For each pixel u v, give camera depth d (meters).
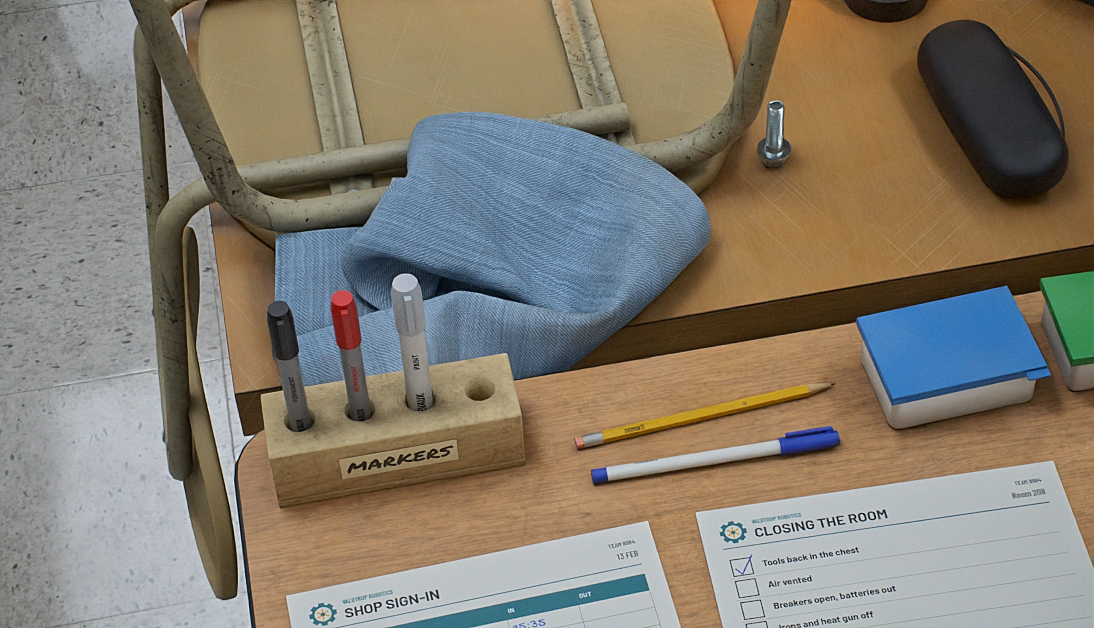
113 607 2.275
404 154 1.559
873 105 1.627
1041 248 1.532
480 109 1.614
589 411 1.432
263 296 1.533
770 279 1.524
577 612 1.334
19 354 2.496
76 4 2.868
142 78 1.725
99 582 2.295
